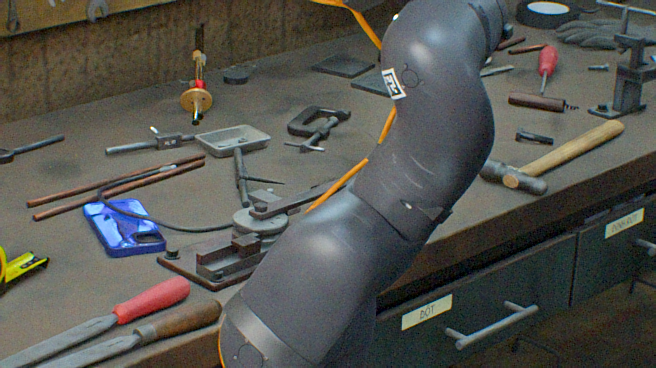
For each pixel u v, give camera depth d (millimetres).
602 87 2639
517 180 2182
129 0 2441
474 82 1247
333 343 1342
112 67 2502
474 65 1253
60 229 2005
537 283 2260
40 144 2262
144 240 1984
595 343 3105
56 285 1855
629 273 2447
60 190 2124
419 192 1321
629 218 2394
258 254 1905
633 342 3116
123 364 1685
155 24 2540
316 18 2813
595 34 2843
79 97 2471
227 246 1889
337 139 2352
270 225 1941
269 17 2726
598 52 2825
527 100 2515
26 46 2367
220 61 2672
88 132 2335
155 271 1902
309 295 1314
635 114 2517
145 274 1893
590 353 3065
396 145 1319
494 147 2349
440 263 2048
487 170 2207
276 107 2474
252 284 1352
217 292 1856
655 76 2477
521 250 2363
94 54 2467
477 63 1264
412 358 2088
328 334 1329
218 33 2648
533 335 3125
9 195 2100
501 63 2739
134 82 2545
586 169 2281
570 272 2317
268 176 2203
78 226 2016
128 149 2248
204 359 1771
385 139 1344
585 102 2562
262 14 2711
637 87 2510
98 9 2402
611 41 2832
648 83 2670
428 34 1240
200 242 1962
